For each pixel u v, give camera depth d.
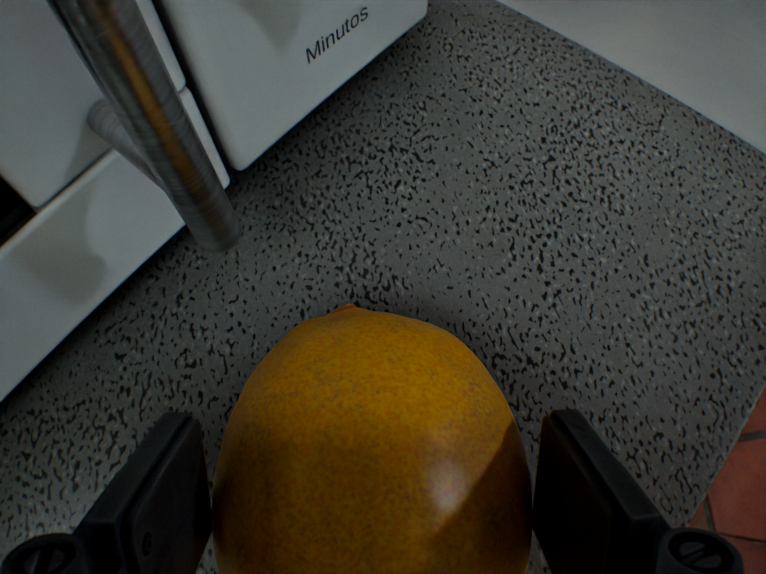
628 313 0.186
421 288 0.191
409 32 0.243
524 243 0.198
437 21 0.246
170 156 0.102
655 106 0.223
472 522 0.100
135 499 0.085
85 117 0.128
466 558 0.098
